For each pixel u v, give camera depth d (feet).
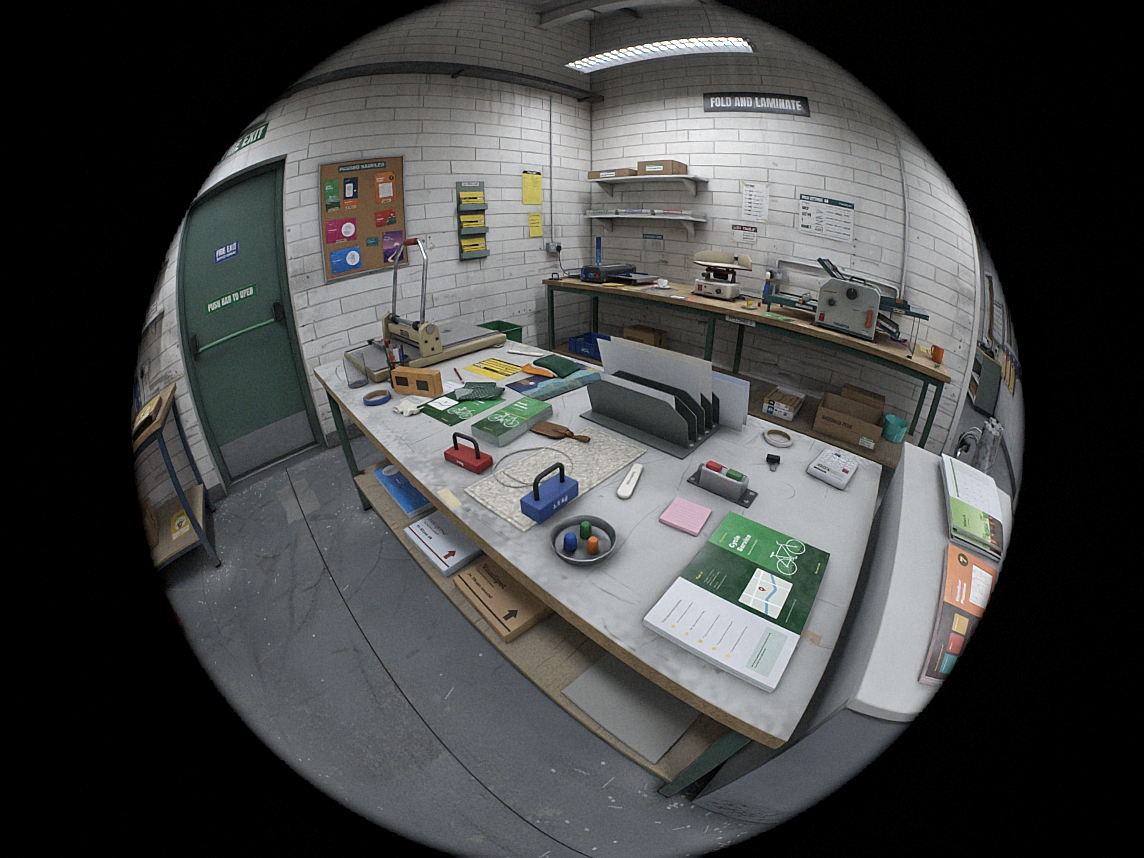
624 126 9.328
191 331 4.886
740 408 3.062
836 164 6.121
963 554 1.256
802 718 1.420
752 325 7.183
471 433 3.251
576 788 2.584
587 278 9.896
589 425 3.367
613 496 2.520
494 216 9.103
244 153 3.734
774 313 7.211
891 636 1.069
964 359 5.531
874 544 2.226
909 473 2.047
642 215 9.445
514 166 8.878
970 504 1.516
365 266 7.196
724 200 8.517
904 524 1.637
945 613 0.997
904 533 1.577
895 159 4.835
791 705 1.190
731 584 1.788
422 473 2.731
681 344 11.123
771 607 1.632
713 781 2.251
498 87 7.399
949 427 6.294
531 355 5.018
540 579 1.918
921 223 5.198
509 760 2.849
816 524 2.183
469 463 2.723
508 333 9.338
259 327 6.075
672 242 10.039
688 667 1.446
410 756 2.711
